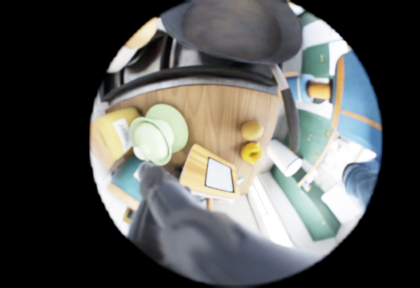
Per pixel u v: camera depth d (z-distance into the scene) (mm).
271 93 192
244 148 233
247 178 341
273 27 61
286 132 1529
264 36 77
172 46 72
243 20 51
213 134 197
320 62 472
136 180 82
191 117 162
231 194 168
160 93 112
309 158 986
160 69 74
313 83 268
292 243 487
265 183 1753
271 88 185
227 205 379
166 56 68
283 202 1266
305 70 781
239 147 238
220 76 145
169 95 122
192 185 117
